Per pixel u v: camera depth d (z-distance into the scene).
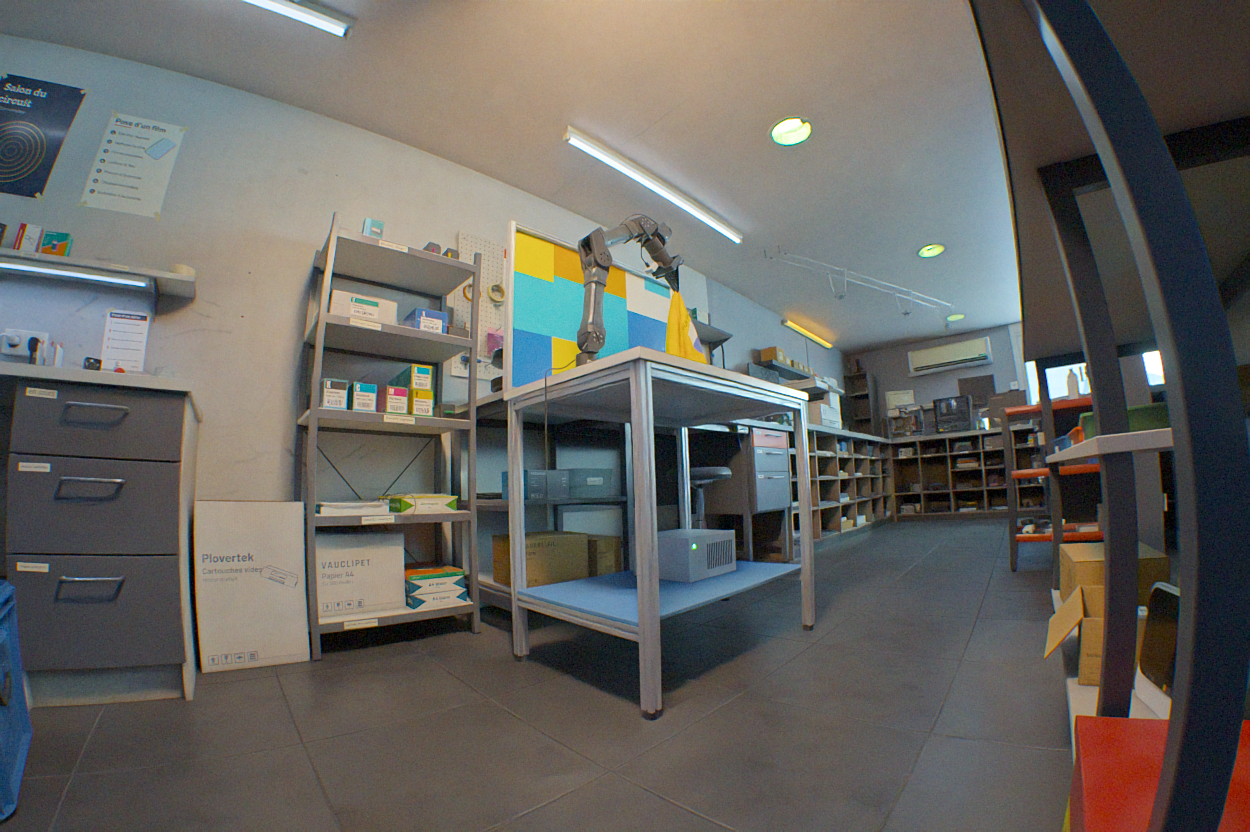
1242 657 0.108
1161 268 0.147
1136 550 0.310
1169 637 0.406
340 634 1.532
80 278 1.058
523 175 2.345
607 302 1.849
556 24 1.428
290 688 1.025
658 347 2.028
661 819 0.612
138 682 0.793
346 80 1.555
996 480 4.431
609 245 1.435
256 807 0.546
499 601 1.663
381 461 1.821
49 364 0.934
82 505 0.745
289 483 1.560
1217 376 0.129
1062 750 0.568
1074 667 0.606
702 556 1.474
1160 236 0.146
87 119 1.047
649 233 1.511
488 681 1.192
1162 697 0.391
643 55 1.589
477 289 1.816
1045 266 0.602
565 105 1.856
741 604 1.966
